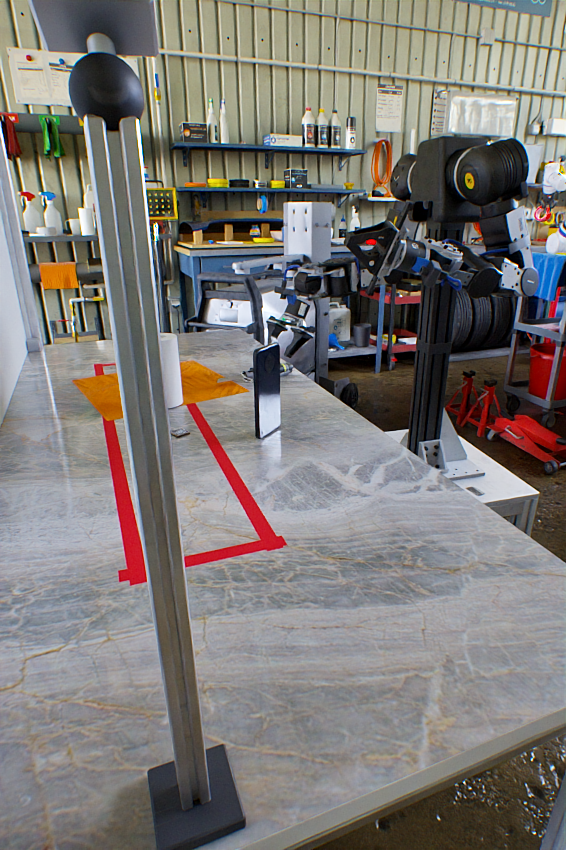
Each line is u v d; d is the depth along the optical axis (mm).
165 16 2994
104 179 198
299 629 525
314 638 514
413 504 750
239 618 540
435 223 1124
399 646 503
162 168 3243
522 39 3818
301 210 2537
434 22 3547
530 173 3918
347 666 481
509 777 1069
